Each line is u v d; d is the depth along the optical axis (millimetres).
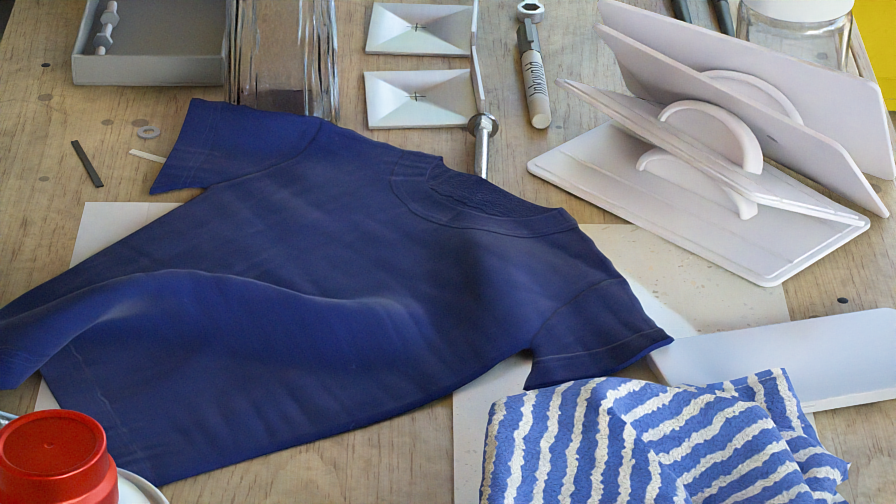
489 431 1163
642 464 1145
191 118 1524
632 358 1300
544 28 1682
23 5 1703
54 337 1285
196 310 1318
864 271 1406
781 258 1405
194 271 1322
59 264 1399
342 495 1211
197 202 1456
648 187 1475
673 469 1185
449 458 1239
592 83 1610
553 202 1471
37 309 1300
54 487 840
